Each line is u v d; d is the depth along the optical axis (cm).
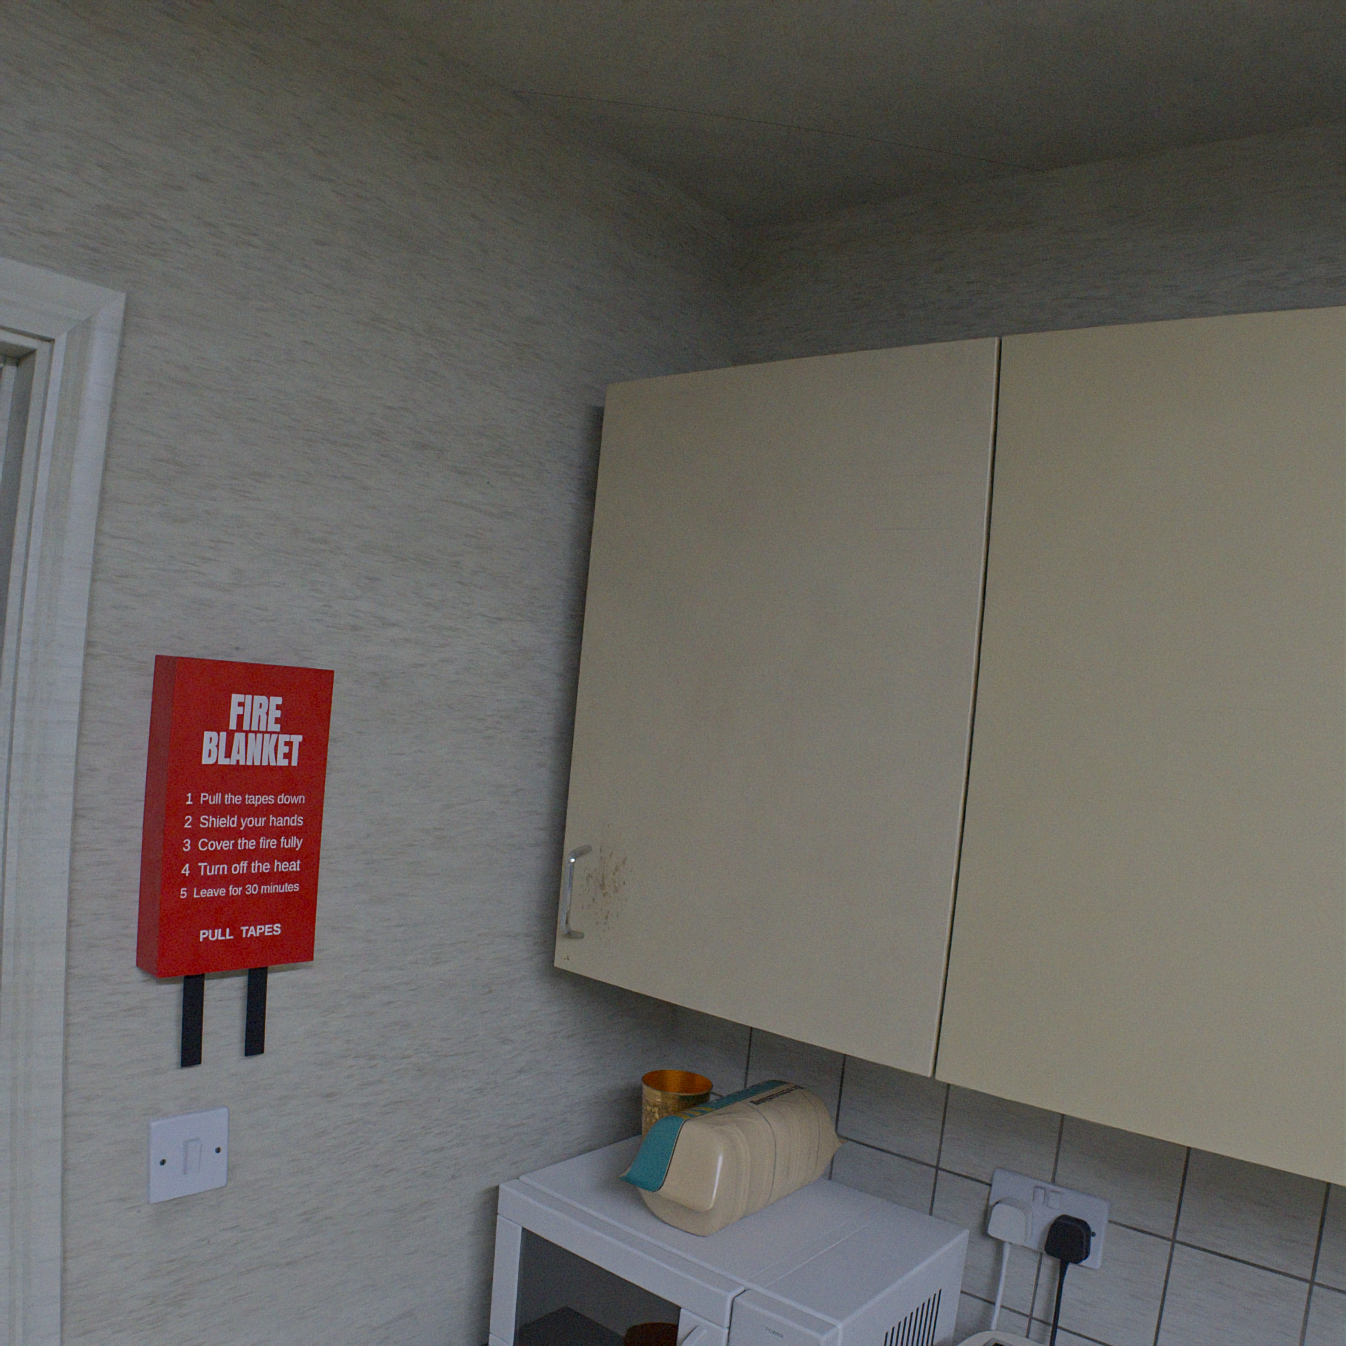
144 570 98.6
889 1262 115.4
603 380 142.8
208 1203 107.1
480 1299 137.5
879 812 108.4
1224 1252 113.1
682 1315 110.2
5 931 89.6
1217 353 89.7
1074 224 130.5
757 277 160.8
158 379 97.9
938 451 106.3
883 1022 106.7
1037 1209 126.2
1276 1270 109.5
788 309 157.0
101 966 97.7
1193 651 90.3
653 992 124.8
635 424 130.9
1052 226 132.3
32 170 86.9
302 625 112.2
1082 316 129.7
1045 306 132.7
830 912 111.2
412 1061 126.9
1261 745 86.4
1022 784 99.4
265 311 105.6
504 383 130.1
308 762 108.6
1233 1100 85.7
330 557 114.1
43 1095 91.8
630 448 131.2
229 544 105.1
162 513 99.5
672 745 125.0
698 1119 121.4
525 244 130.6
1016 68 111.2
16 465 90.2
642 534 129.3
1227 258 118.7
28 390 89.7
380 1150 123.9
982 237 138.4
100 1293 98.3
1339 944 81.5
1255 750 86.7
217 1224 108.0
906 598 107.8
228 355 103.0
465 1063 133.2
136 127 93.3
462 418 125.8
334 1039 118.3
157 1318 102.9
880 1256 116.7
